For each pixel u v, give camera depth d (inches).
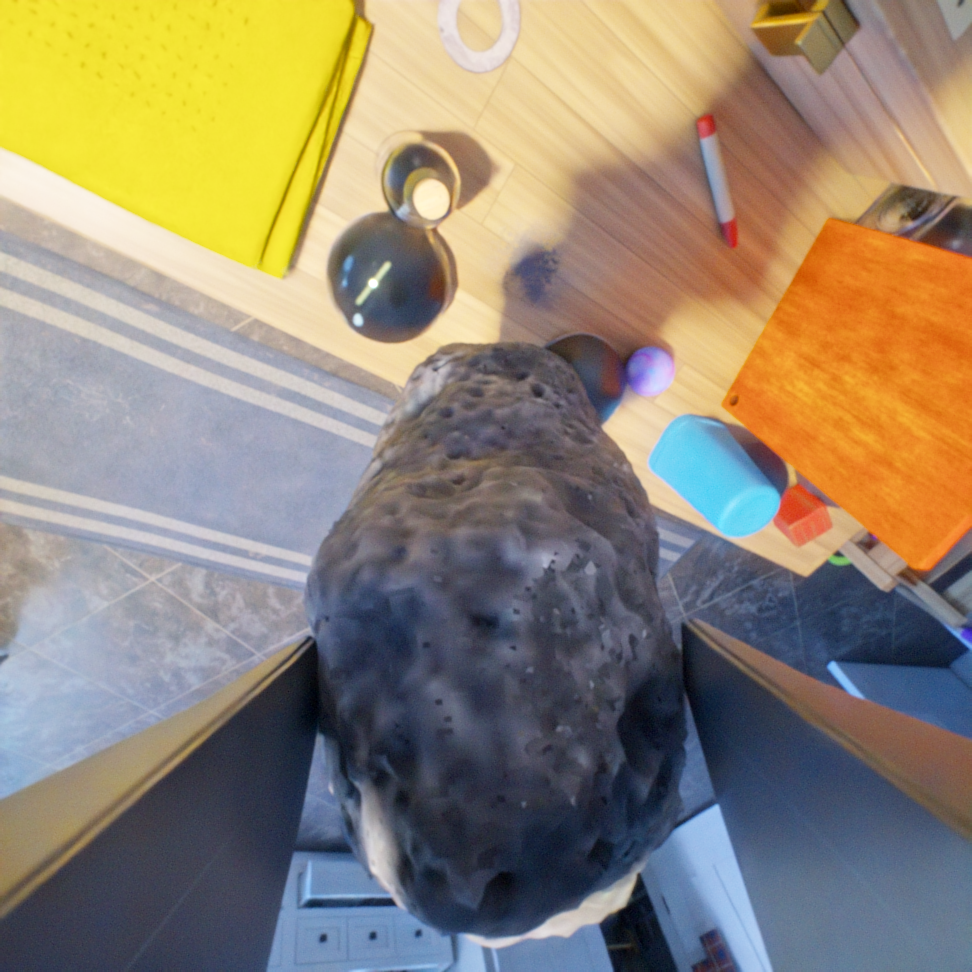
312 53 10.62
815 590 84.55
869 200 15.69
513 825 2.67
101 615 58.52
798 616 87.94
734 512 16.36
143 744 2.41
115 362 43.78
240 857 2.70
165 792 2.19
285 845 3.16
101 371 43.95
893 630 97.32
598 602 3.43
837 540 24.91
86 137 10.63
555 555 3.37
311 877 93.22
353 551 3.61
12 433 45.35
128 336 42.86
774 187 14.90
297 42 10.47
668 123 13.44
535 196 13.78
